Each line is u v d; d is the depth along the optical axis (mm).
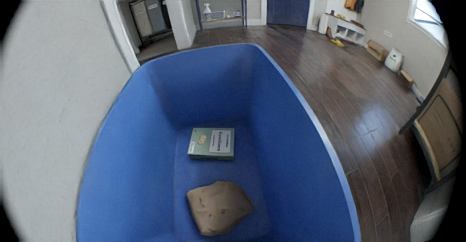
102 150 186
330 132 524
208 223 305
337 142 486
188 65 404
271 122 329
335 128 533
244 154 505
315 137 162
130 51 338
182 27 1151
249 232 326
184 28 1168
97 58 208
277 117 290
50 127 92
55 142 100
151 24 1438
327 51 1179
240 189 408
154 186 332
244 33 1559
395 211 175
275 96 288
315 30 1961
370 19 1190
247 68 428
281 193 279
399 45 746
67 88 131
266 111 357
